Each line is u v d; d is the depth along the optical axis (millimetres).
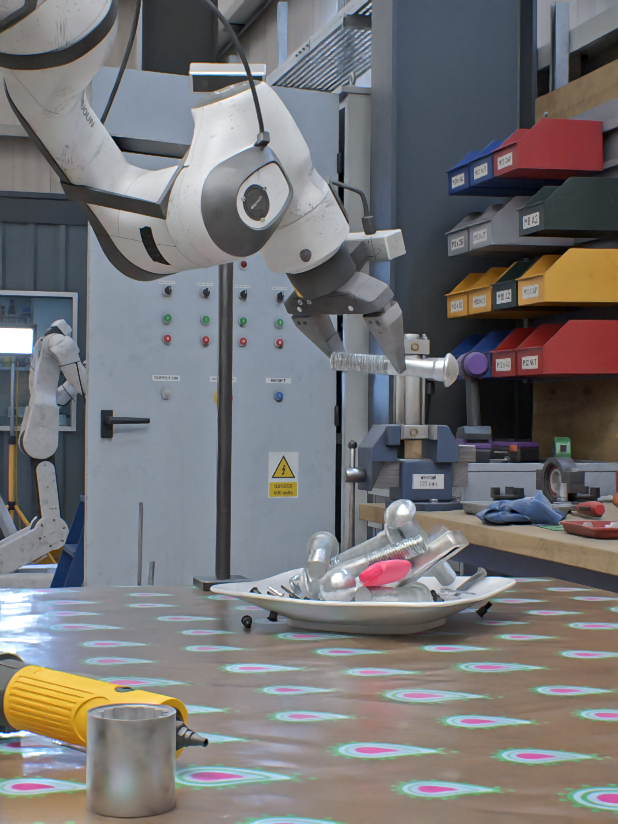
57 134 1261
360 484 3065
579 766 840
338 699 1037
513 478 3445
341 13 4994
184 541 4243
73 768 824
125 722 723
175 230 1283
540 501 2610
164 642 1294
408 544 1389
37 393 6635
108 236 1336
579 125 3696
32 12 1121
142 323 4187
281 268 1382
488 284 3960
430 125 4296
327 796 768
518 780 806
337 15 5040
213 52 8669
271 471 4365
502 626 1416
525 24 4338
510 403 4364
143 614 1477
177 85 4234
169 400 4223
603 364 3534
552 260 3658
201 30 8694
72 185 1306
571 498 3123
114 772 723
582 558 2197
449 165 4312
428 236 4293
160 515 4211
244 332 4327
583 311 3858
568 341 3509
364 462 3041
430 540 1433
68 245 9396
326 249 1368
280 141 1323
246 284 4330
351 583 1339
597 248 3784
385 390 4192
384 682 1106
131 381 4172
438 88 4303
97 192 1297
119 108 4156
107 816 725
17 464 9304
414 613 1311
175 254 1305
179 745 814
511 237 3820
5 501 9283
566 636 1353
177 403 4234
